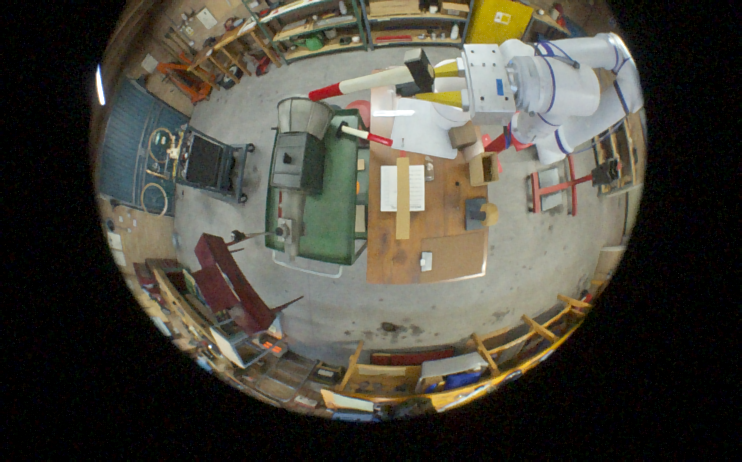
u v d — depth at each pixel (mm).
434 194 784
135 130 1152
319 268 1401
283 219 639
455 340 852
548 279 810
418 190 755
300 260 1449
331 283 1333
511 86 206
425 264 668
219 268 824
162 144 1171
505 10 1181
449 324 972
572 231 910
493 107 207
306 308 1245
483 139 1537
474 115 233
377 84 317
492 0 1132
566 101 148
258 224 1636
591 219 805
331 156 909
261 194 1749
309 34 2194
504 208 1292
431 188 796
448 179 794
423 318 1063
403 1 1461
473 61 236
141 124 1305
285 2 1616
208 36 1839
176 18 1147
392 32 2062
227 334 774
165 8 806
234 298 703
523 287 908
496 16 1305
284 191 682
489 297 995
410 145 877
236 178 1879
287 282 1374
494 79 214
